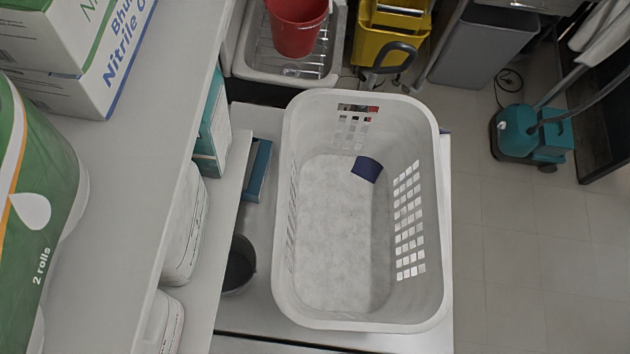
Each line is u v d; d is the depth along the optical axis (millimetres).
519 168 2463
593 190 2444
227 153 797
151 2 419
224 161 781
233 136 829
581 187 2446
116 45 363
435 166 1005
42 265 291
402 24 2209
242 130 836
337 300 1126
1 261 247
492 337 2075
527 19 2276
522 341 2079
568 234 2323
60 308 314
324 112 1122
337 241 1188
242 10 1857
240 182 792
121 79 384
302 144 1193
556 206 2385
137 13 392
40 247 285
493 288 2171
